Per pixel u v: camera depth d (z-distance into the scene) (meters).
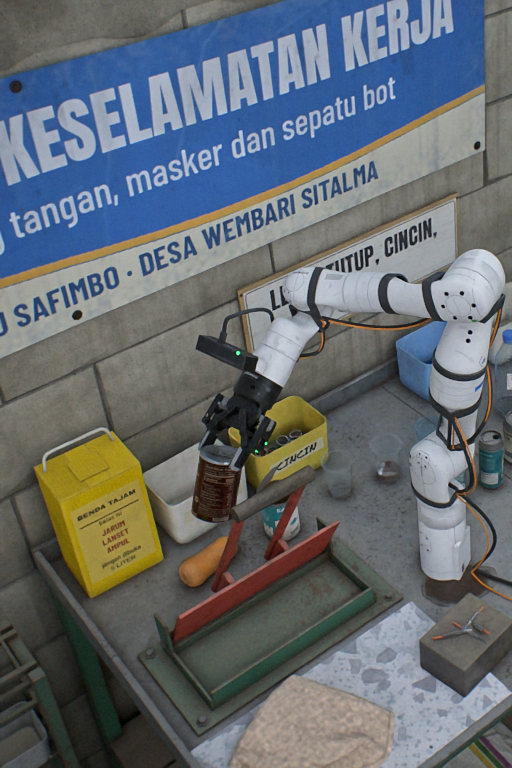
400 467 2.385
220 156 2.064
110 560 2.108
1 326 1.920
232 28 1.960
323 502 2.308
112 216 1.973
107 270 2.014
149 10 1.853
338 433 2.494
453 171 2.511
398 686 1.909
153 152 1.969
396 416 2.532
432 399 1.859
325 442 2.371
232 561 2.182
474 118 2.471
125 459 2.056
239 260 2.214
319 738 1.794
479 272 1.663
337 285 1.798
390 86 2.263
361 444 2.457
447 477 1.939
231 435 2.327
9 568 2.173
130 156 1.943
